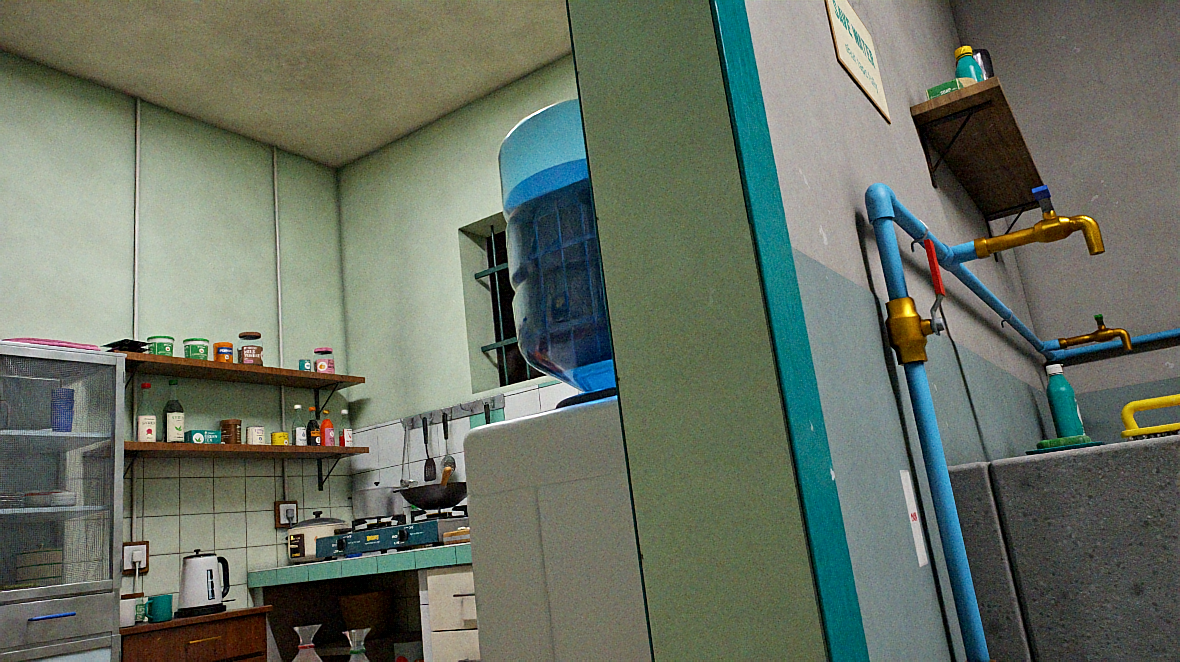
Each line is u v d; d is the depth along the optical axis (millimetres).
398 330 4135
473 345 3896
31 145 3268
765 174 733
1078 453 913
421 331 4044
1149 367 2388
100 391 2959
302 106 3914
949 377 1232
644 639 864
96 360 2828
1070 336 2509
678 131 735
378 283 4263
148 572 3250
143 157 3647
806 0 1053
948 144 1687
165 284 3593
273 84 3710
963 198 1890
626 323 739
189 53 3421
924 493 945
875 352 913
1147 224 2438
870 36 1356
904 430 937
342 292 4403
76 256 3310
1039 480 929
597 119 787
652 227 737
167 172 3726
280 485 3821
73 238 3317
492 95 3993
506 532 982
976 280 1459
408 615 3838
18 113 3256
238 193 4011
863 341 883
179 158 3792
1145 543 868
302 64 3590
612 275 754
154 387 3446
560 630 922
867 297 941
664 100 748
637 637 868
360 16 3322
